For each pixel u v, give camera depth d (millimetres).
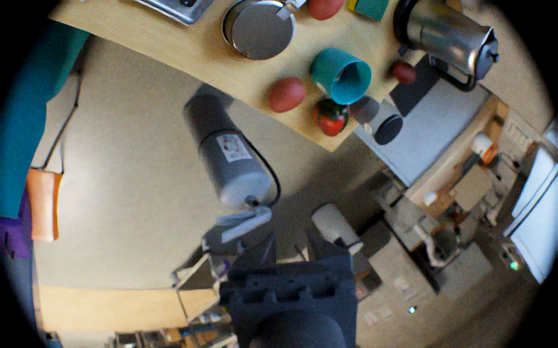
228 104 1293
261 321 134
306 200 2496
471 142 861
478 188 1178
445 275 3282
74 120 886
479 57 317
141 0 225
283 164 1902
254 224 818
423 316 3564
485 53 310
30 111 391
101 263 1721
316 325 118
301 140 1790
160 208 1622
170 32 294
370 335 4089
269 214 843
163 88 1042
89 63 752
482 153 822
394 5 403
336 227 2569
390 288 3558
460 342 2393
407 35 442
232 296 133
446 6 340
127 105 1003
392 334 3824
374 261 3847
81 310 2135
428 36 391
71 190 1127
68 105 818
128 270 1982
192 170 1520
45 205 642
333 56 418
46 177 573
